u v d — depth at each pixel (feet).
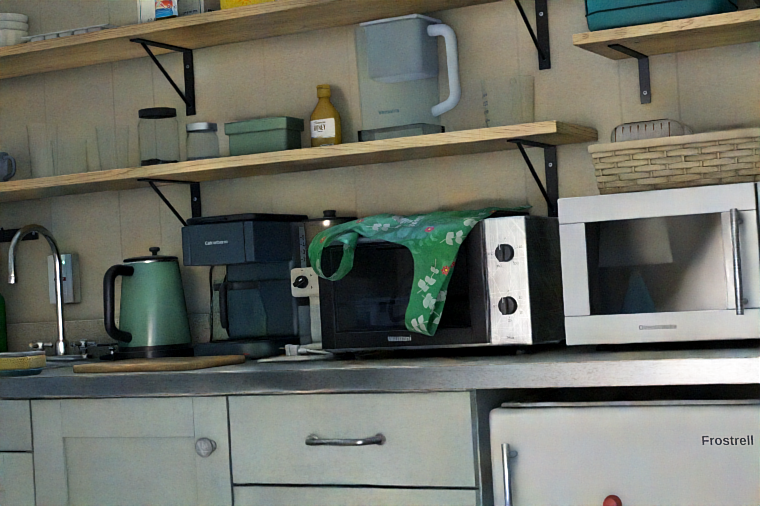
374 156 9.162
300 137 9.607
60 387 8.395
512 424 7.232
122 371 8.418
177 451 8.149
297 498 7.750
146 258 9.725
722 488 6.739
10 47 10.206
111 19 10.747
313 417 7.701
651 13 8.109
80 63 10.731
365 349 8.254
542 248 7.960
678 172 7.659
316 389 7.588
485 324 7.853
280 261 9.418
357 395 7.575
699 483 6.790
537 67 9.164
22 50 10.155
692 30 7.967
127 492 8.315
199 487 8.048
